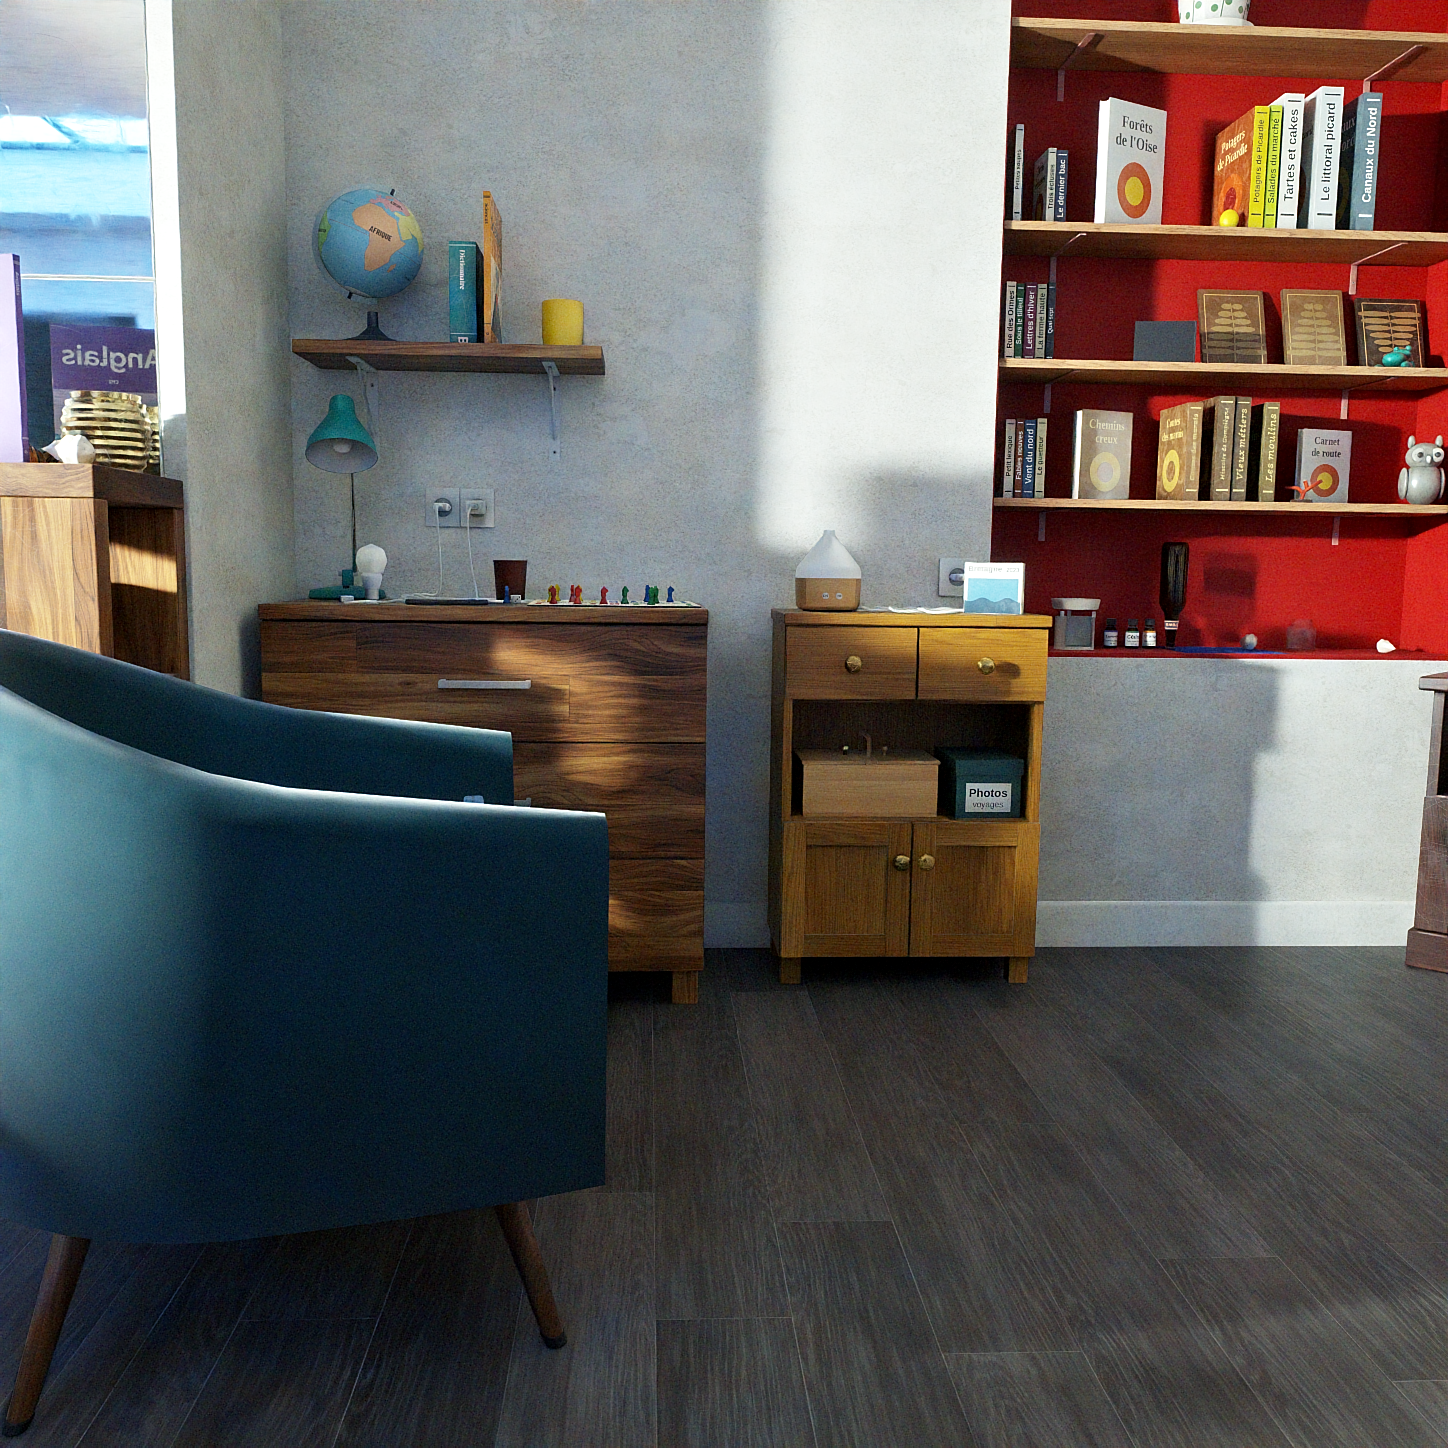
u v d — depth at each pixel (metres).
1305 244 2.848
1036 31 2.729
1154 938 2.936
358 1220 1.258
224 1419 1.281
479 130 2.659
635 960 2.462
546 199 2.683
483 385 2.721
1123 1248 1.627
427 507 2.736
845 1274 1.558
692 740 2.418
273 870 1.167
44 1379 1.272
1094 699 2.874
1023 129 2.757
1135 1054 2.280
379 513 2.740
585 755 2.410
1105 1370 1.378
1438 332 2.994
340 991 1.207
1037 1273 1.566
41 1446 1.238
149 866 1.146
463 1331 1.433
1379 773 2.931
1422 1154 1.902
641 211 2.696
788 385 2.755
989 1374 1.369
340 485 2.729
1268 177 2.780
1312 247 2.874
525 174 2.674
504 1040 1.269
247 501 2.410
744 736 2.841
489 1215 1.688
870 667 2.539
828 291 2.736
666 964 2.467
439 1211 1.282
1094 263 2.991
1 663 1.482
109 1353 1.384
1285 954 2.889
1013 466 2.922
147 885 1.149
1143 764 2.898
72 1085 1.196
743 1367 1.375
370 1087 1.234
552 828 1.262
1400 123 2.991
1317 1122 2.008
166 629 2.067
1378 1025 2.443
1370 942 2.965
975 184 2.726
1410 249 2.880
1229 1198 1.760
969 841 2.592
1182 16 2.819
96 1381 1.337
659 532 2.777
